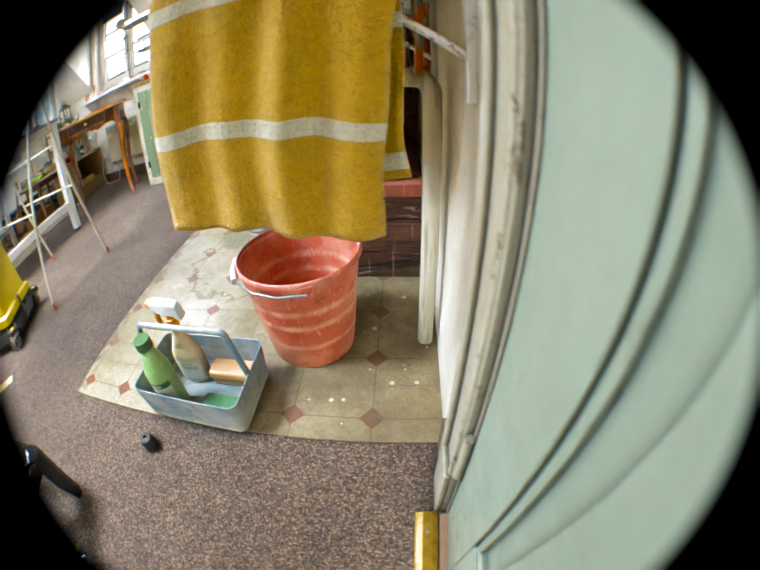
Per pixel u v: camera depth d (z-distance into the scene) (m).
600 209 0.121
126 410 0.686
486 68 0.204
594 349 0.129
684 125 0.065
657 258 0.087
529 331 0.215
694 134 0.059
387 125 0.346
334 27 0.257
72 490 0.446
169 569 0.400
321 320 0.716
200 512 0.512
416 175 0.929
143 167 2.686
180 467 0.586
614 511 0.096
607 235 0.117
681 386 0.080
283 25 0.246
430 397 0.732
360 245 0.735
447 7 0.427
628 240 0.102
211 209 0.385
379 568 0.451
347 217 0.368
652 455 0.083
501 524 0.234
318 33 0.263
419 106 1.461
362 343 0.867
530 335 0.213
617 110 0.094
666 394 0.088
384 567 0.452
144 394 0.630
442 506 0.518
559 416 0.159
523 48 0.151
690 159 0.064
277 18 0.242
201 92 0.297
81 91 2.032
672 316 0.089
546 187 0.178
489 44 0.191
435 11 0.568
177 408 0.640
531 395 0.204
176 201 0.374
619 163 0.102
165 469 0.576
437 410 0.704
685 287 0.082
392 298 1.001
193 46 0.262
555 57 0.134
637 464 0.098
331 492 0.569
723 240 0.061
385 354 0.836
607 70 0.093
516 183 0.203
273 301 0.667
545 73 0.153
